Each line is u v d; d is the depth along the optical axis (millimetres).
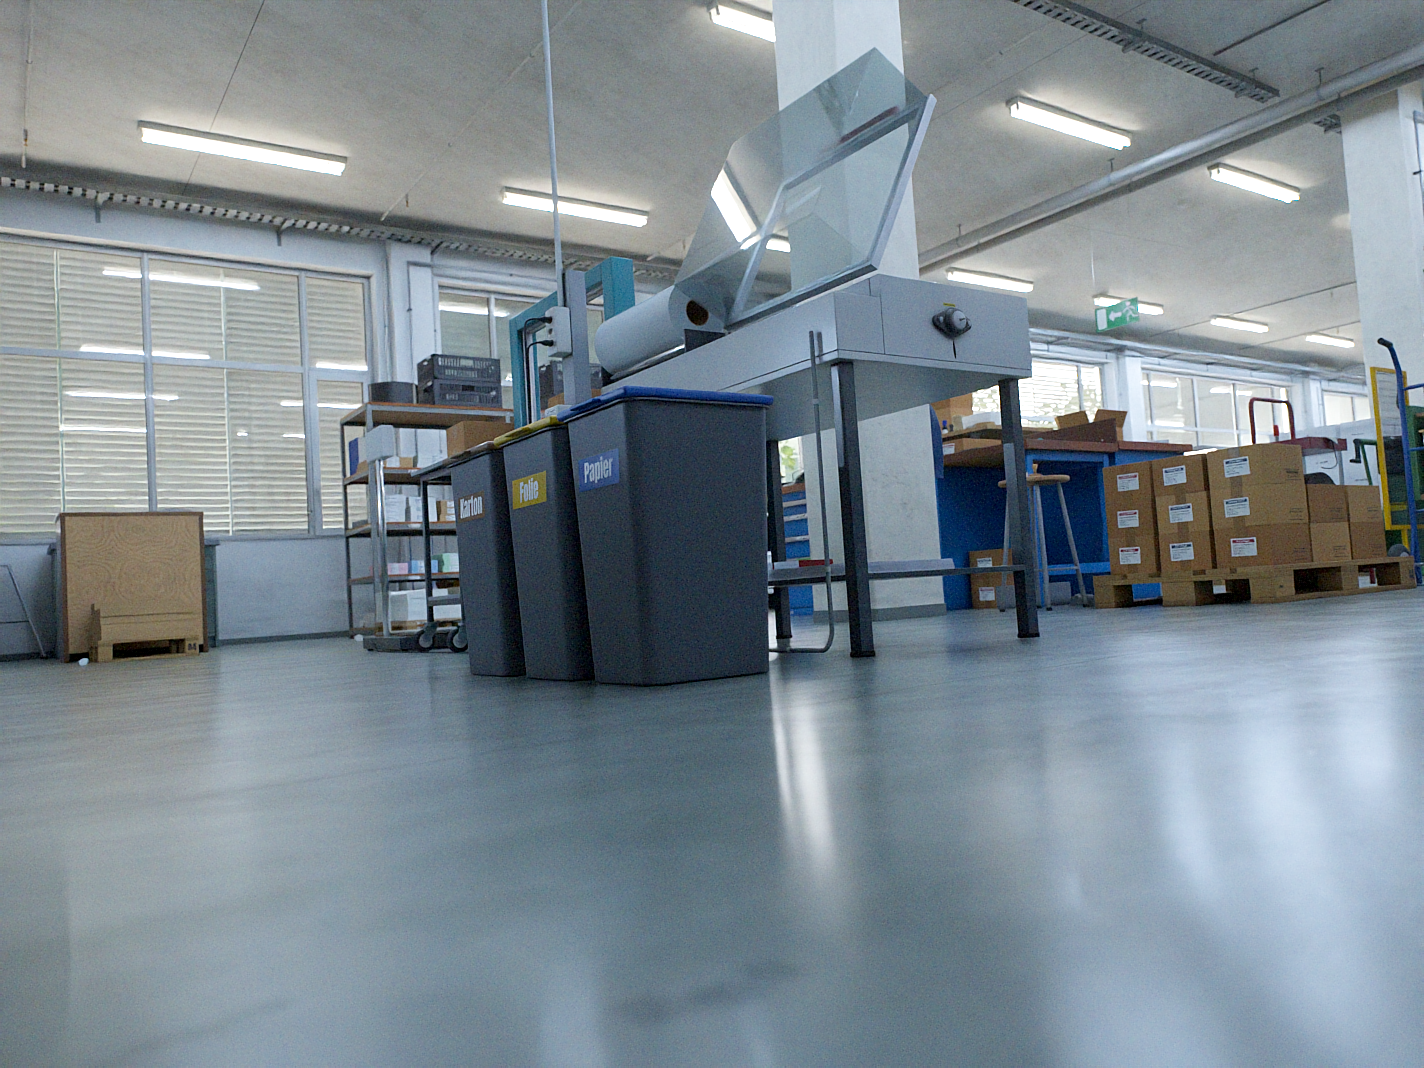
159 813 949
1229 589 5218
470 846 735
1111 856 604
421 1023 422
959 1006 405
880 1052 369
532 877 640
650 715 1495
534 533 2355
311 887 650
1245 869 561
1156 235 12295
